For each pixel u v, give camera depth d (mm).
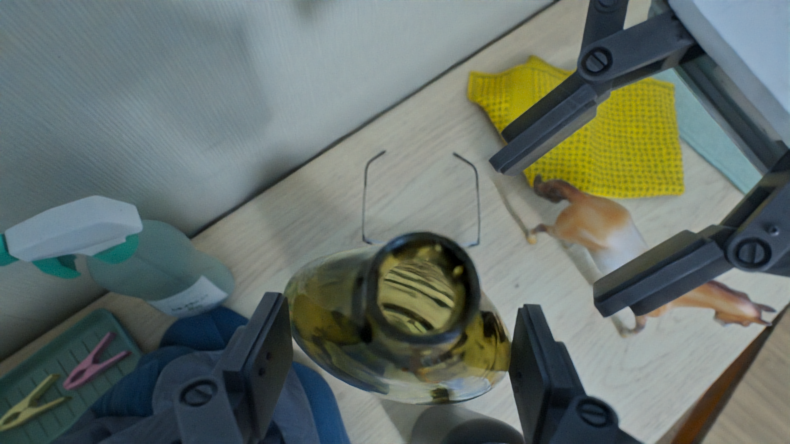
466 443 272
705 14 124
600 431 108
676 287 143
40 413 439
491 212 539
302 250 511
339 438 425
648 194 545
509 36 625
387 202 536
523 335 144
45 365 454
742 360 601
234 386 122
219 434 104
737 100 144
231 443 102
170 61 318
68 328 471
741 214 148
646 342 499
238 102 396
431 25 500
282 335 151
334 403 441
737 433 549
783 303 522
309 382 444
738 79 125
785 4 115
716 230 140
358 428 455
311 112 482
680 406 479
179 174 422
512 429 284
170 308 431
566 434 107
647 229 542
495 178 553
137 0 269
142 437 109
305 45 394
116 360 454
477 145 567
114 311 479
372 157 554
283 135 482
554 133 147
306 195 533
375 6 414
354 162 550
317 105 479
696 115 595
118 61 292
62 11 248
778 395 566
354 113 544
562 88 151
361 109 547
